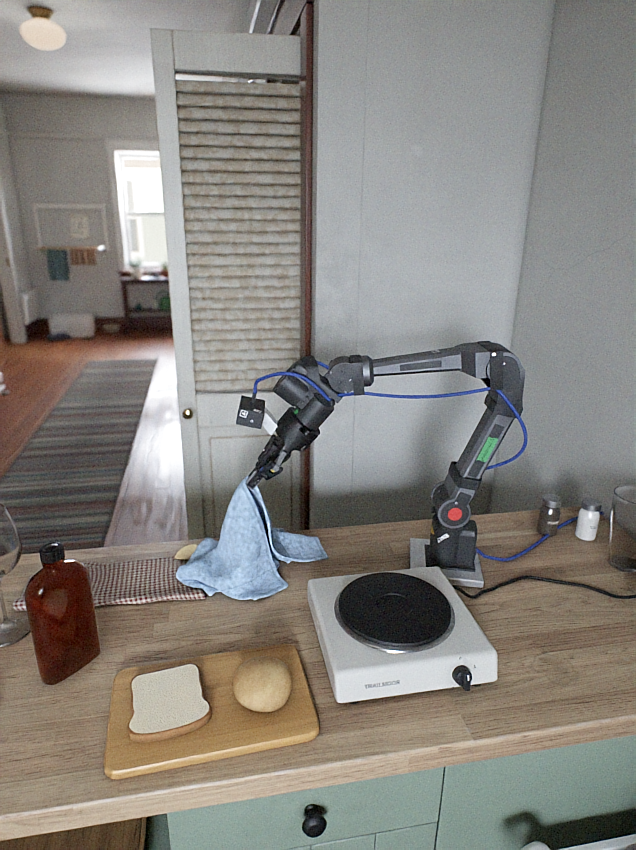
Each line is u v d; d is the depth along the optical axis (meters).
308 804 0.796
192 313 1.735
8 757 0.741
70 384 5.518
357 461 1.776
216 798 0.719
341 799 0.804
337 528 1.286
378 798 0.818
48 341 7.312
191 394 1.807
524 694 0.846
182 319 1.723
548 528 1.255
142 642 0.940
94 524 3.054
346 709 0.817
